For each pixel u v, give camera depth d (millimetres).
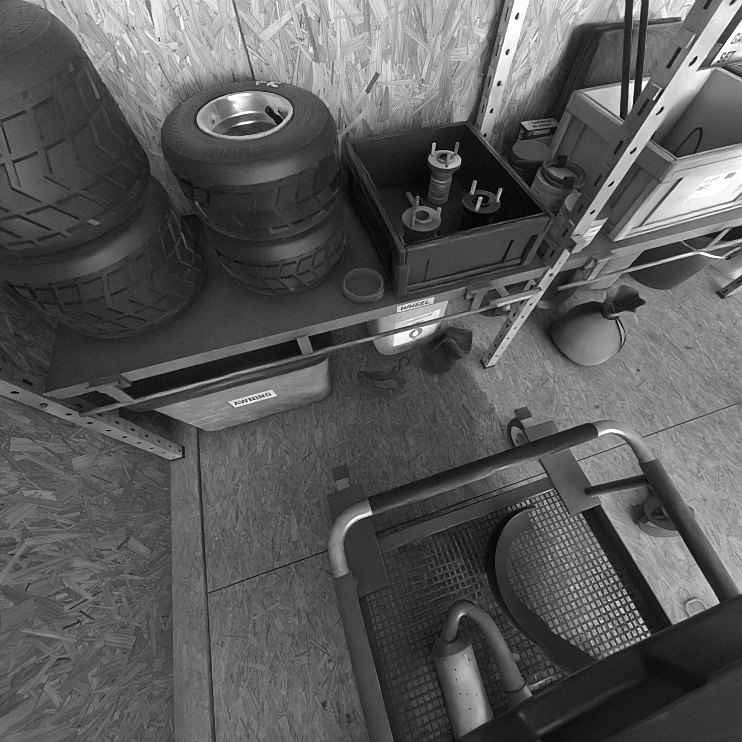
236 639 729
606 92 696
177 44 527
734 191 707
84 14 474
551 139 792
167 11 495
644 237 712
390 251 563
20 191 352
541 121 776
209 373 708
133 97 564
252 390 791
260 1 517
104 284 471
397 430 963
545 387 1032
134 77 544
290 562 800
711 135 775
